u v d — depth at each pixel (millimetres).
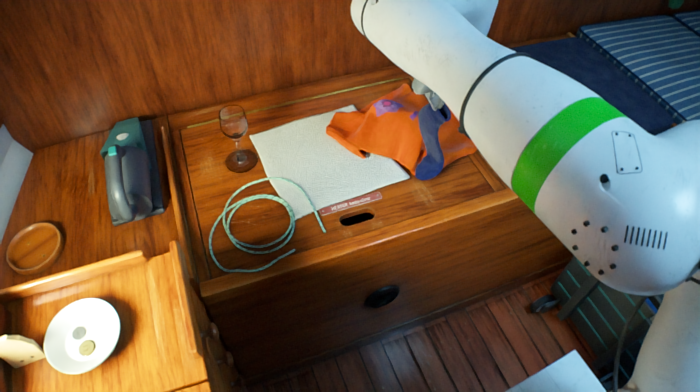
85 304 600
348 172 1075
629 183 332
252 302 936
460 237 1070
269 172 1066
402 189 1050
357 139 1107
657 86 1296
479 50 473
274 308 991
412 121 1095
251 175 1066
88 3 906
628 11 1563
